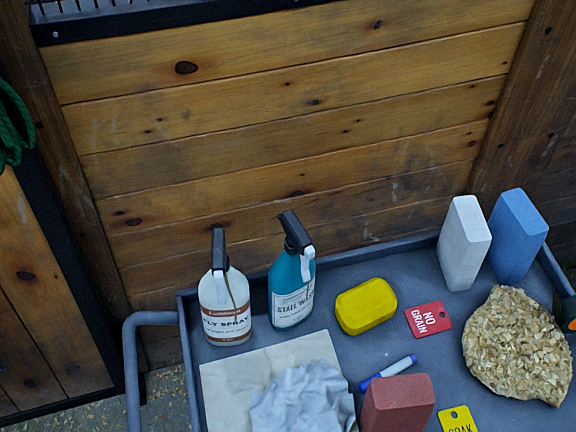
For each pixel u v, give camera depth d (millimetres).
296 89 1332
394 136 1530
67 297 1523
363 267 1320
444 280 1303
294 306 1170
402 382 997
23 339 1605
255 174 1499
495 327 1180
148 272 1676
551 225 2065
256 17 1176
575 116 1664
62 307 1548
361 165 1580
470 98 1502
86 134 1276
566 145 1750
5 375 1706
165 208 1505
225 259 1000
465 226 1180
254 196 1559
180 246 1630
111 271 1598
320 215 1692
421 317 1248
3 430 1934
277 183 1545
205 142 1377
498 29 1364
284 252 1086
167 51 1180
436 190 1748
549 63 1456
